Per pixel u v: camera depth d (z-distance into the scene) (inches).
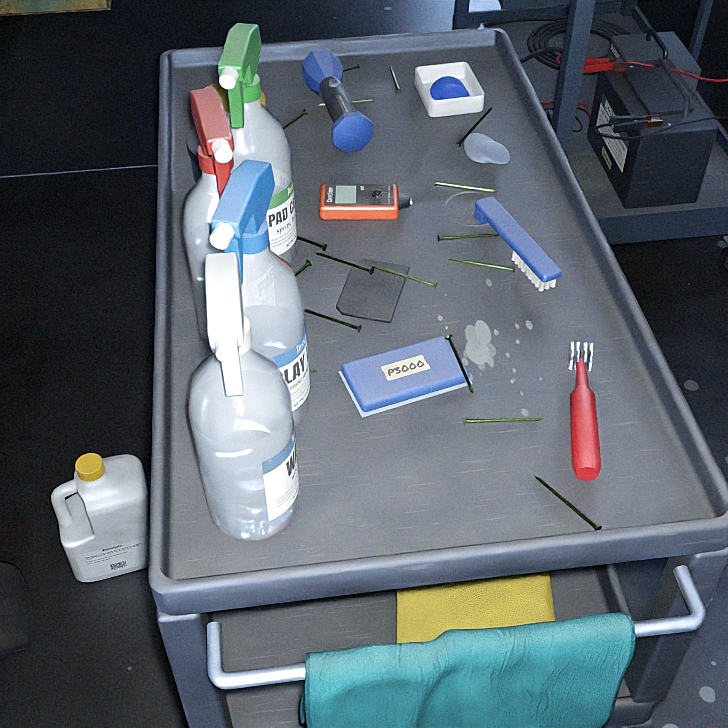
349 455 38.45
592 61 89.86
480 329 43.42
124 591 71.98
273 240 44.54
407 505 36.76
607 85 89.48
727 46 127.99
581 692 36.51
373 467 38.03
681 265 97.47
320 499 36.98
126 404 84.84
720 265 95.71
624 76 88.99
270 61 59.97
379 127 54.88
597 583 51.04
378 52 60.58
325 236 48.09
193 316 44.10
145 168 109.59
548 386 40.99
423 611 48.03
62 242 100.45
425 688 34.17
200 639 35.63
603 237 46.35
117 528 68.86
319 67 55.63
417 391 40.15
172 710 65.66
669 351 89.07
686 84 88.17
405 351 41.59
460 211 49.45
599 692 36.35
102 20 133.89
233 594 33.78
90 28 132.31
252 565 34.97
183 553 35.34
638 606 70.94
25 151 111.96
